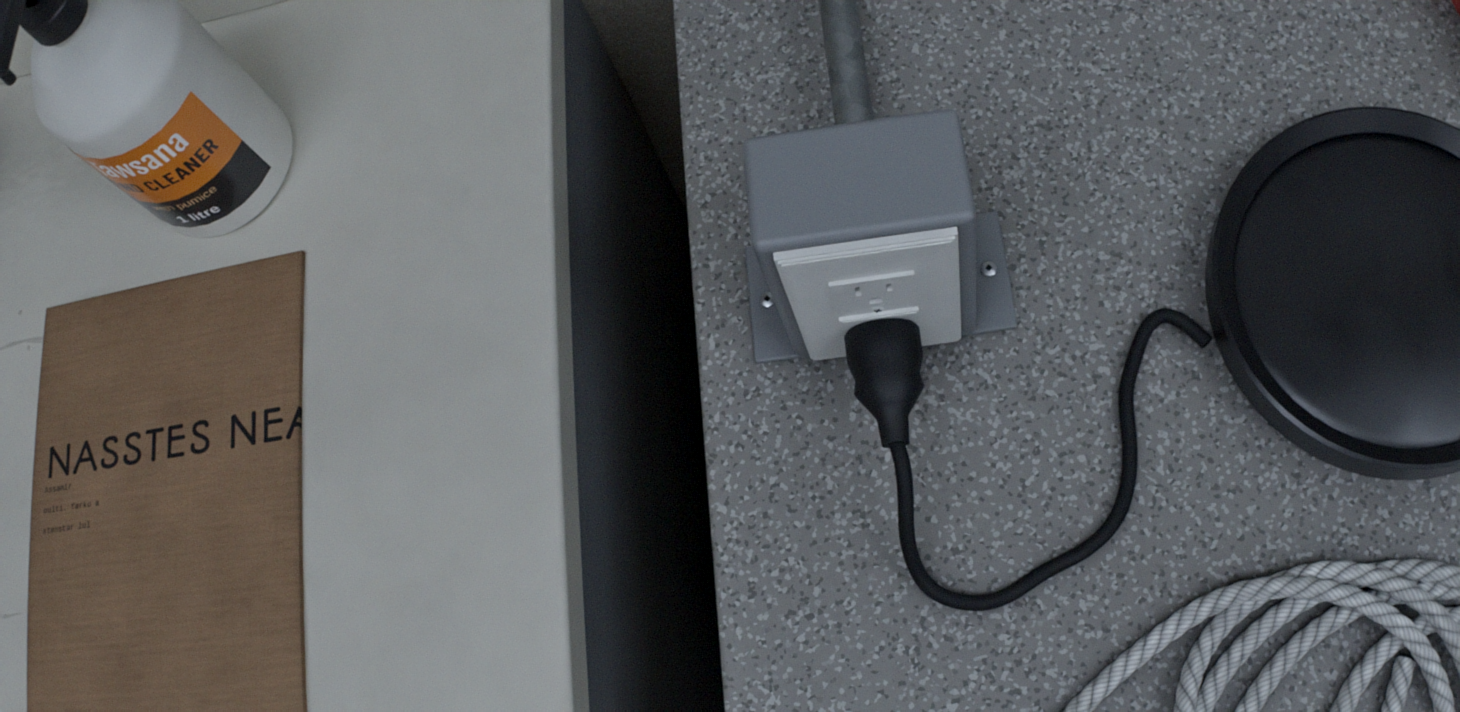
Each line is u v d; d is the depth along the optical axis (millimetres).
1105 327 574
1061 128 610
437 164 666
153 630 603
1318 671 508
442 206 657
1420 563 500
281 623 592
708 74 655
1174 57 613
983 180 609
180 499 624
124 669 599
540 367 617
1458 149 552
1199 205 585
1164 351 566
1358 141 565
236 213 660
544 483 597
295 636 589
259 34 721
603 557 667
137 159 587
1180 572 533
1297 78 598
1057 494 554
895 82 634
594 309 721
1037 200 600
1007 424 568
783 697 546
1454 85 582
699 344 607
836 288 499
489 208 651
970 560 551
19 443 660
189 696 588
